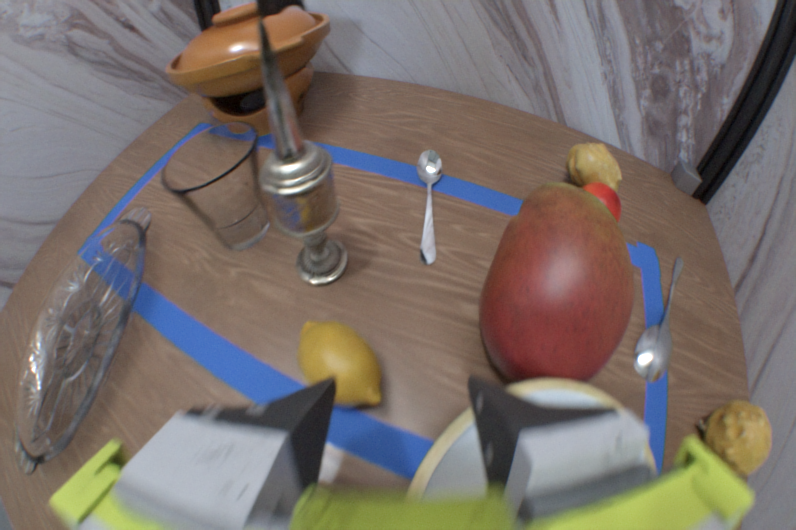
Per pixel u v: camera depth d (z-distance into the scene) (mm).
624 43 279
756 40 139
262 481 52
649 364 202
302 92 371
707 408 176
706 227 311
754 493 102
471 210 307
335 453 184
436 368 219
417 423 196
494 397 98
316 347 179
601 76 334
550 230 157
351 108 426
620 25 263
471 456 164
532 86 400
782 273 159
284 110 146
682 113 297
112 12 260
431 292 254
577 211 156
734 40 166
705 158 311
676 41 230
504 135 391
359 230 291
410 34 410
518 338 153
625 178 355
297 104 385
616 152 392
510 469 69
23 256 254
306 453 81
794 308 132
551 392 144
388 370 218
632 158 388
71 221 314
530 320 149
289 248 279
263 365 217
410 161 350
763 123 188
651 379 200
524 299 153
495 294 168
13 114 171
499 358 171
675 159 354
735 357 199
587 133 413
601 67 324
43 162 258
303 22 299
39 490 108
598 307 138
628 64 298
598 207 158
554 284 146
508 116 423
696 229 307
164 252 277
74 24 205
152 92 428
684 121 303
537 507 53
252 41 264
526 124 413
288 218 189
